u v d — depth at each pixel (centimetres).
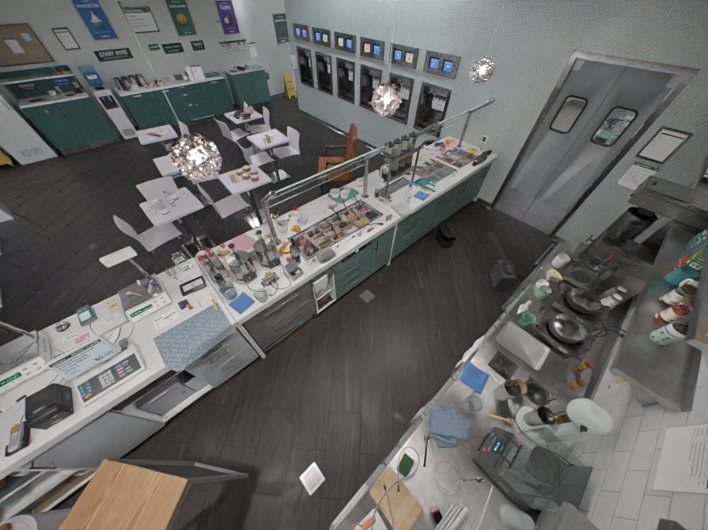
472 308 309.2
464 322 296.5
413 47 396.8
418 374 257.2
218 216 416.0
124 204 432.9
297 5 530.7
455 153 387.9
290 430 224.1
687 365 112.5
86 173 495.4
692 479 80.7
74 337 186.2
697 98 234.1
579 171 330.1
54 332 188.6
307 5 511.4
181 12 564.7
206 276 226.0
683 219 174.8
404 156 283.3
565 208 363.3
